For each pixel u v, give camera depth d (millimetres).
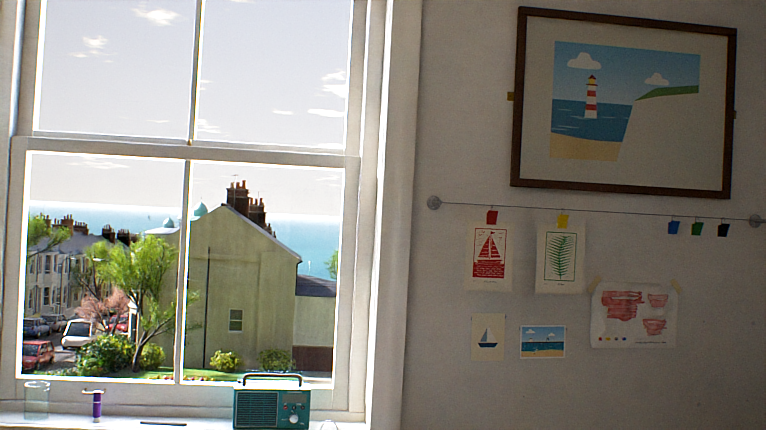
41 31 2348
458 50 2309
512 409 2335
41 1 2333
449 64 2305
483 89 2319
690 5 2404
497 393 2329
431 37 2298
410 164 2265
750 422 2437
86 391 2309
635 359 2385
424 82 2296
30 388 2288
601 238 2368
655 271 2392
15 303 2282
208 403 2356
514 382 2335
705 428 2417
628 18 2354
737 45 2425
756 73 2434
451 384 2310
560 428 2355
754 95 2433
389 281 2267
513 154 2309
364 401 2403
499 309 2328
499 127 2326
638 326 2383
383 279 2267
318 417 2385
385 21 2407
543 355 2345
